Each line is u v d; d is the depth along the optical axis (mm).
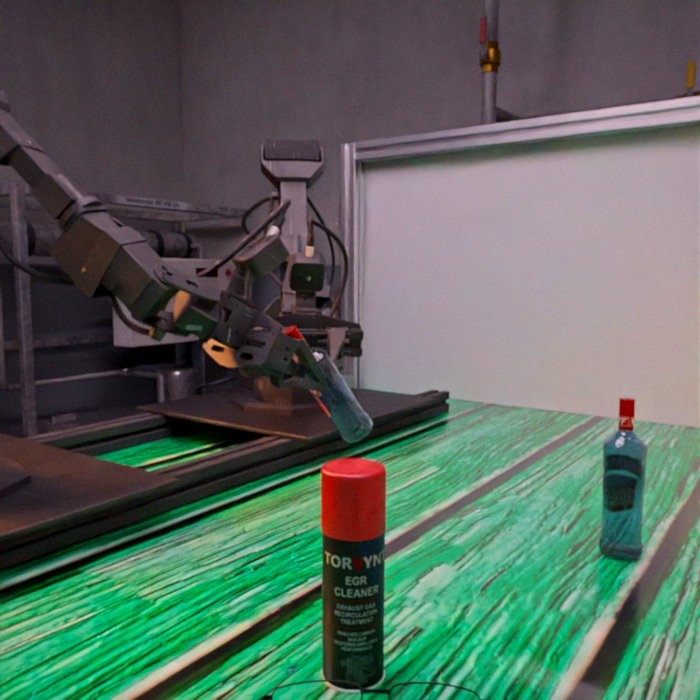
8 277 2397
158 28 2851
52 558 654
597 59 1976
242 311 687
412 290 1533
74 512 650
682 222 1204
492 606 561
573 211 1311
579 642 506
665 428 1216
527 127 1312
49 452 866
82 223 628
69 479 752
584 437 1147
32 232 2265
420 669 471
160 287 624
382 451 1053
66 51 2519
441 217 1475
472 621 536
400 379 1574
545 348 1368
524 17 2086
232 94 2804
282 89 2652
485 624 532
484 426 1229
